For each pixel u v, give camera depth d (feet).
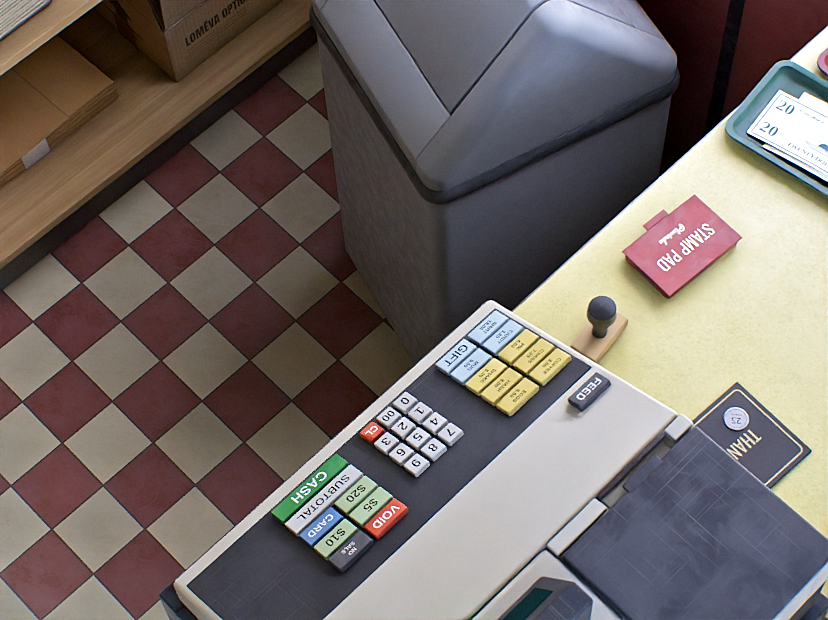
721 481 4.773
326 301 9.424
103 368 9.267
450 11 7.137
